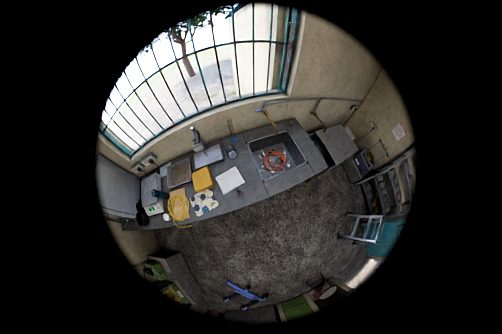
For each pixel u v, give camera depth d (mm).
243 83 1401
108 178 238
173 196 702
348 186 1579
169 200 685
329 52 348
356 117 1366
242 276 1012
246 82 1261
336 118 1373
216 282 910
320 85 688
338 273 830
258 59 686
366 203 1394
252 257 1174
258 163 986
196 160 801
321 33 198
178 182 745
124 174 481
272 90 786
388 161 864
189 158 797
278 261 1136
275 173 995
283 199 1536
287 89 729
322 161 840
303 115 1054
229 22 526
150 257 598
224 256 1163
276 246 1247
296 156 969
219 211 684
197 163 790
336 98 875
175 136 654
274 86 770
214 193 734
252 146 984
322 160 844
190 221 638
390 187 830
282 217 1429
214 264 1083
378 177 1015
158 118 2420
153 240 983
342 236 1108
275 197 1550
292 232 1329
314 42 289
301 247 1216
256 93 723
